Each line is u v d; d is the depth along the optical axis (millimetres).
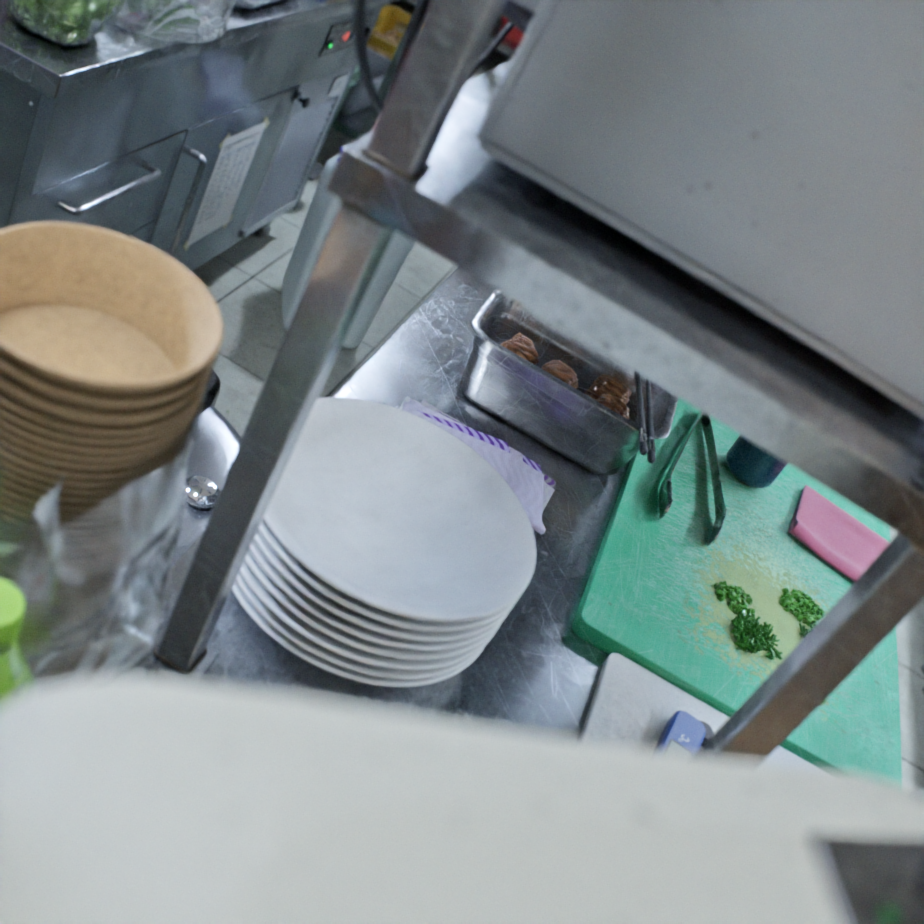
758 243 596
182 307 633
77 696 221
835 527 1408
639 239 619
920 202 555
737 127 569
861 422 597
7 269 597
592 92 586
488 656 982
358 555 868
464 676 950
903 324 589
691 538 1246
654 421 1308
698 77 564
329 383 2749
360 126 3587
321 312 631
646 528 1221
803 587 1270
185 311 632
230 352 2665
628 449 1254
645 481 1298
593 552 1177
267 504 739
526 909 200
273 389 667
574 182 613
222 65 2106
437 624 827
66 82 1540
